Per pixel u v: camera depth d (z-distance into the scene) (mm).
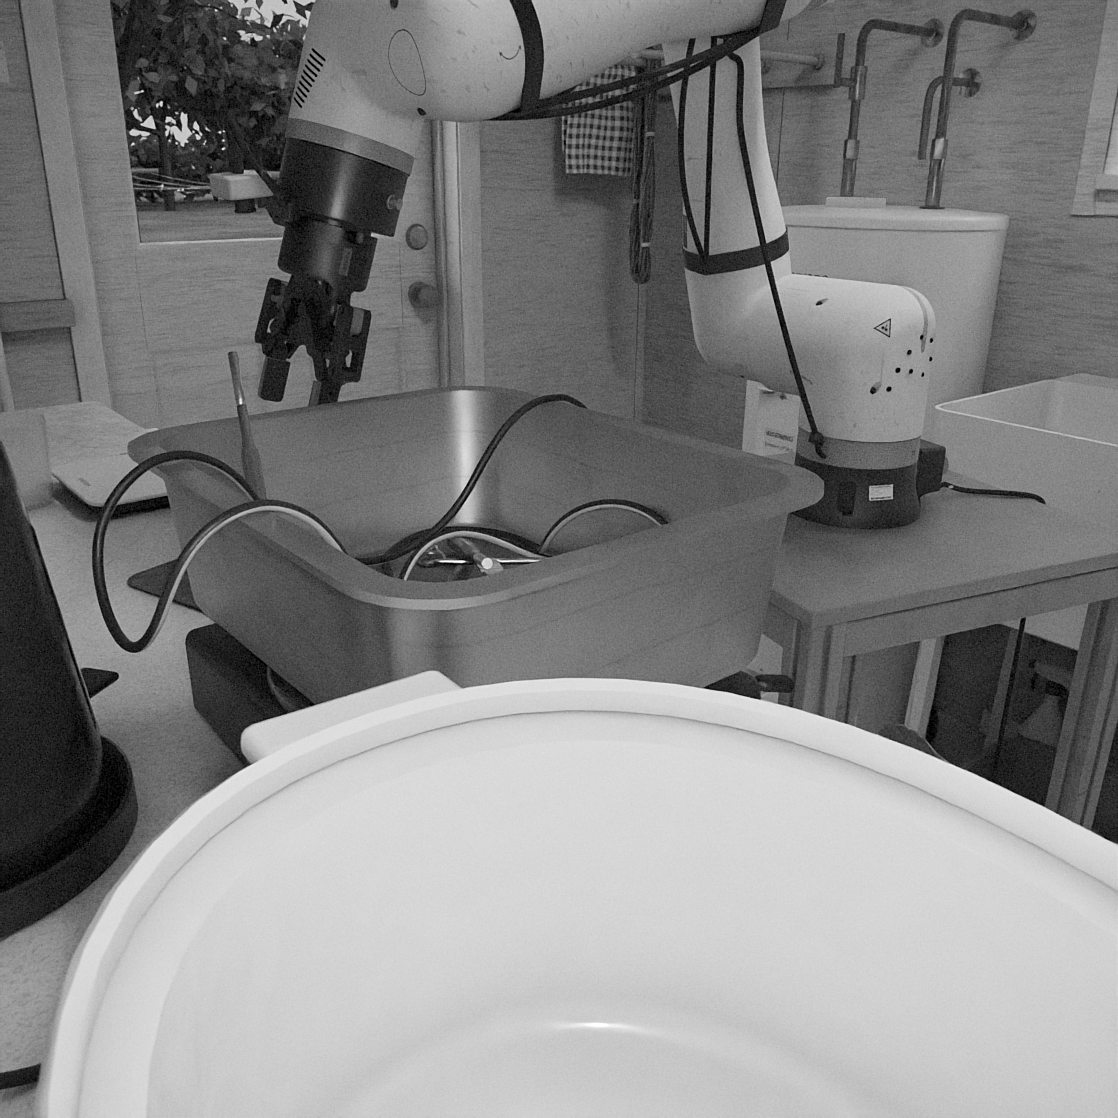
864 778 293
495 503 721
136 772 582
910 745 582
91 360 2040
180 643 739
